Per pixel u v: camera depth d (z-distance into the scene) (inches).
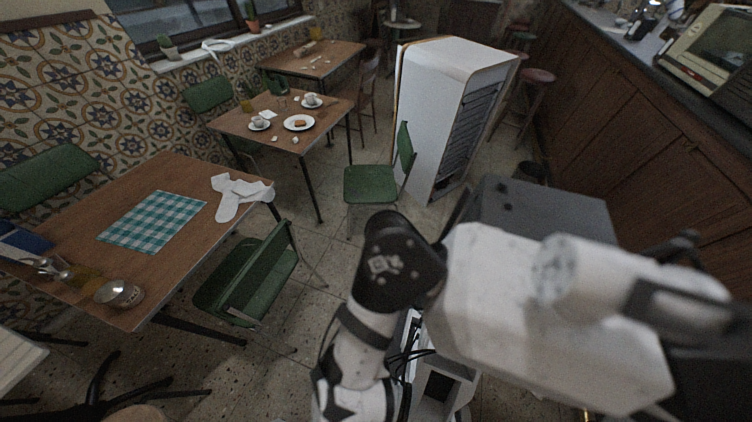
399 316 48.03
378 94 133.58
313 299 55.86
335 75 134.53
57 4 39.90
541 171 76.37
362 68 72.78
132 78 51.74
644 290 6.17
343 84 140.75
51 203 45.74
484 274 11.15
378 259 11.25
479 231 12.60
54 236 32.12
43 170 39.68
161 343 48.56
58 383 43.62
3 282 42.95
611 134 60.78
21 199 38.12
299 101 61.99
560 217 13.25
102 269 29.33
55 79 41.95
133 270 29.43
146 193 38.07
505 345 9.94
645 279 6.15
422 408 24.67
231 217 35.50
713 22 44.25
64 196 47.12
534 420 43.13
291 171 86.16
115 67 48.73
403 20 135.76
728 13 41.78
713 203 35.06
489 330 9.99
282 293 56.48
